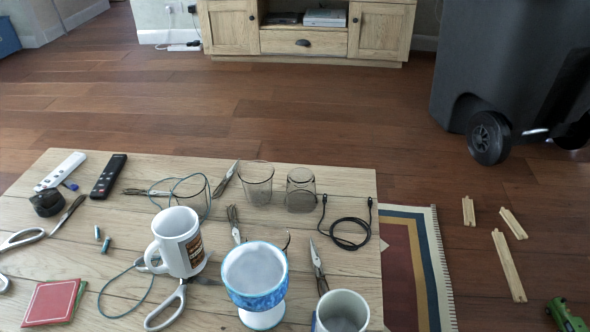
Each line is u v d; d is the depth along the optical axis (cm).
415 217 131.6
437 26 248.4
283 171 92.2
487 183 146.0
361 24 216.2
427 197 140.8
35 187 86.5
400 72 230.2
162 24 275.5
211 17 225.5
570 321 90.6
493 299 104.5
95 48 287.5
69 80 239.0
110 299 64.0
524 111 135.1
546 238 121.7
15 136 184.5
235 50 238.1
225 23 227.1
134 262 69.6
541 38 113.7
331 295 55.0
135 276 68.1
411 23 210.1
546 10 107.4
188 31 275.9
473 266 114.5
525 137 161.8
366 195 84.7
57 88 229.9
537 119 154.7
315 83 218.9
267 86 217.4
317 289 65.7
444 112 171.8
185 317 61.4
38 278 67.2
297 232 76.6
